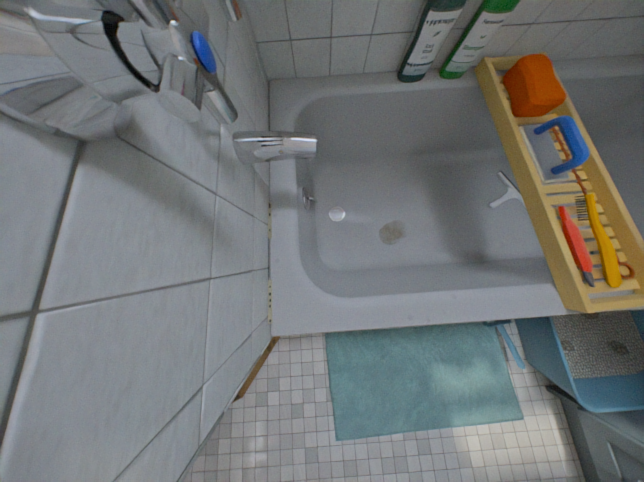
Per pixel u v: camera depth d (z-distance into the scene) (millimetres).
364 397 638
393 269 599
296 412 637
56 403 73
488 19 349
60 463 72
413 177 759
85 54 63
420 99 506
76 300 81
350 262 679
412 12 367
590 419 525
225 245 208
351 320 340
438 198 736
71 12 59
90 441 82
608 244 329
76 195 83
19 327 65
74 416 77
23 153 69
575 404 568
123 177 104
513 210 720
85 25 59
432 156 756
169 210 134
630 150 597
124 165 105
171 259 133
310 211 585
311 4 345
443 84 473
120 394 95
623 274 342
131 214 107
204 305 165
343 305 348
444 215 719
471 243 692
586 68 471
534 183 367
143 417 105
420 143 679
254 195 317
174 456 123
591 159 381
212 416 165
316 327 338
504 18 349
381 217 720
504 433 616
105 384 89
